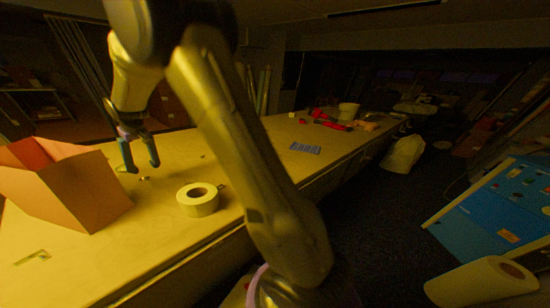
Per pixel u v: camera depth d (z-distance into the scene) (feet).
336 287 0.968
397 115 9.271
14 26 13.743
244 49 12.608
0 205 2.467
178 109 12.009
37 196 1.686
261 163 0.748
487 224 3.793
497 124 8.786
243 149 0.736
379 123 7.710
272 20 8.989
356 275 4.006
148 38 0.595
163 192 2.753
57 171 1.625
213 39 0.663
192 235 2.087
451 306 3.380
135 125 1.863
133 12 0.561
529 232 3.207
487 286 2.801
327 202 6.223
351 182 7.477
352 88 28.314
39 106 13.120
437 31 8.153
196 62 0.639
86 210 1.937
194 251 2.071
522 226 3.296
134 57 0.726
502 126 8.233
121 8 0.586
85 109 15.588
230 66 0.709
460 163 9.890
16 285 1.533
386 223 5.490
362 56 22.501
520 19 6.660
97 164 1.914
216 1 0.660
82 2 6.322
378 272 4.097
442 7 6.064
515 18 6.623
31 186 1.596
